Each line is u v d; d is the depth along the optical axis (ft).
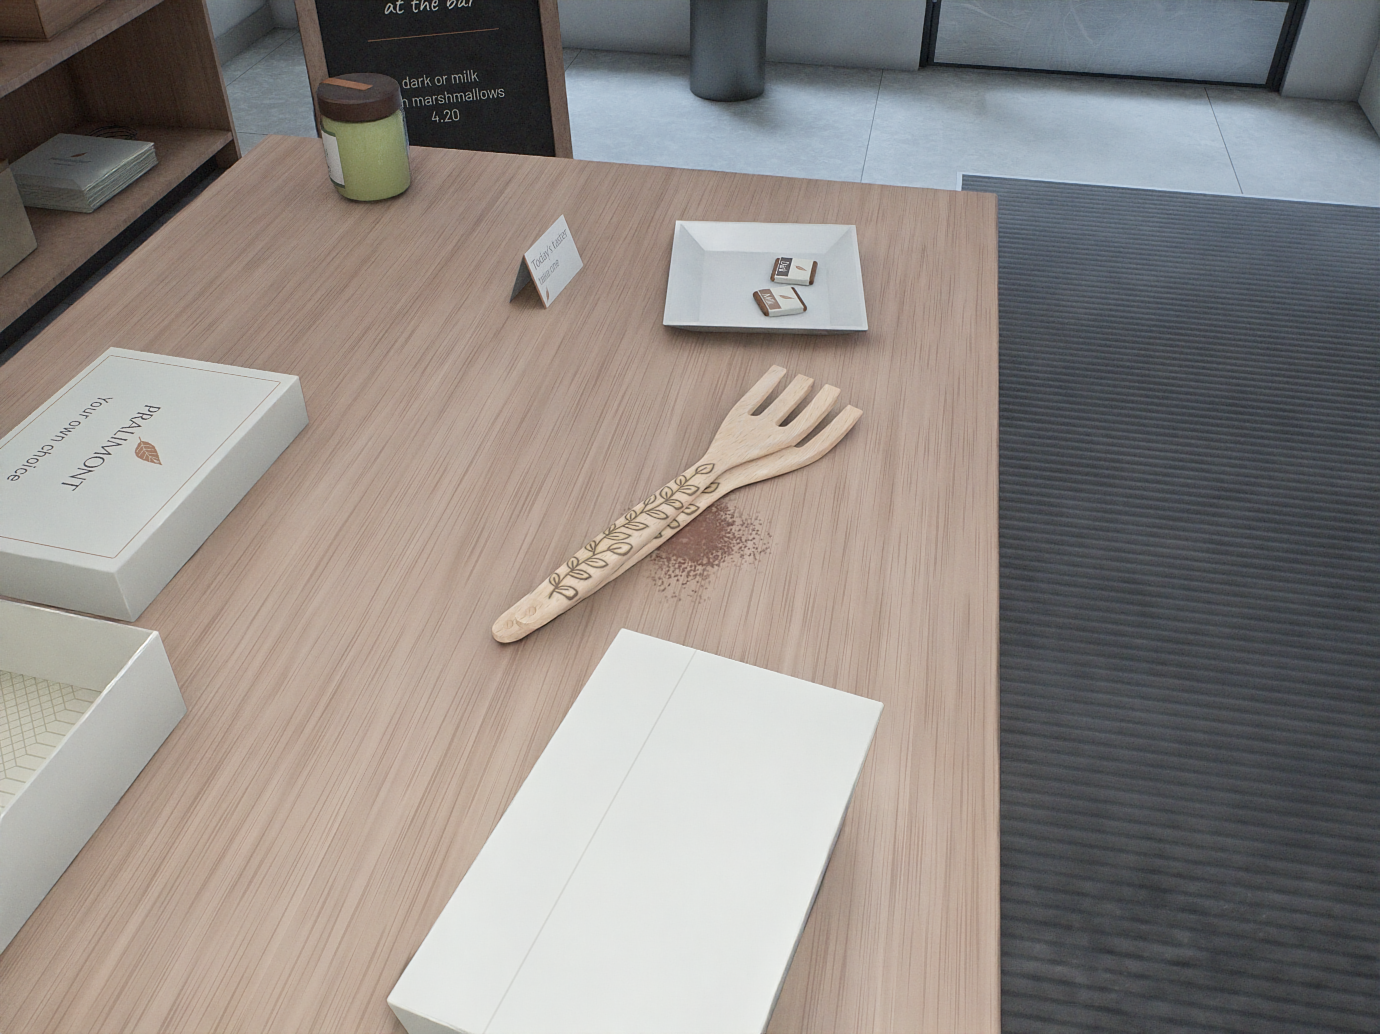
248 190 3.666
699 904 1.478
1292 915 4.790
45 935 1.764
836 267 3.246
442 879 1.837
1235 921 4.769
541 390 2.847
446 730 2.060
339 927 1.775
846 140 10.587
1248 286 8.633
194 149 9.603
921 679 2.152
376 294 3.189
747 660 2.186
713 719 1.703
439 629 2.244
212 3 11.714
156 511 2.309
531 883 1.500
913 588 2.332
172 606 2.289
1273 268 8.838
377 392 2.839
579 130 10.738
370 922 1.782
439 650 2.203
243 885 1.829
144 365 2.697
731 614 2.276
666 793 1.605
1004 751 5.415
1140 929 4.741
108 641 2.016
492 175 3.752
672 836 1.553
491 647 2.209
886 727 2.068
